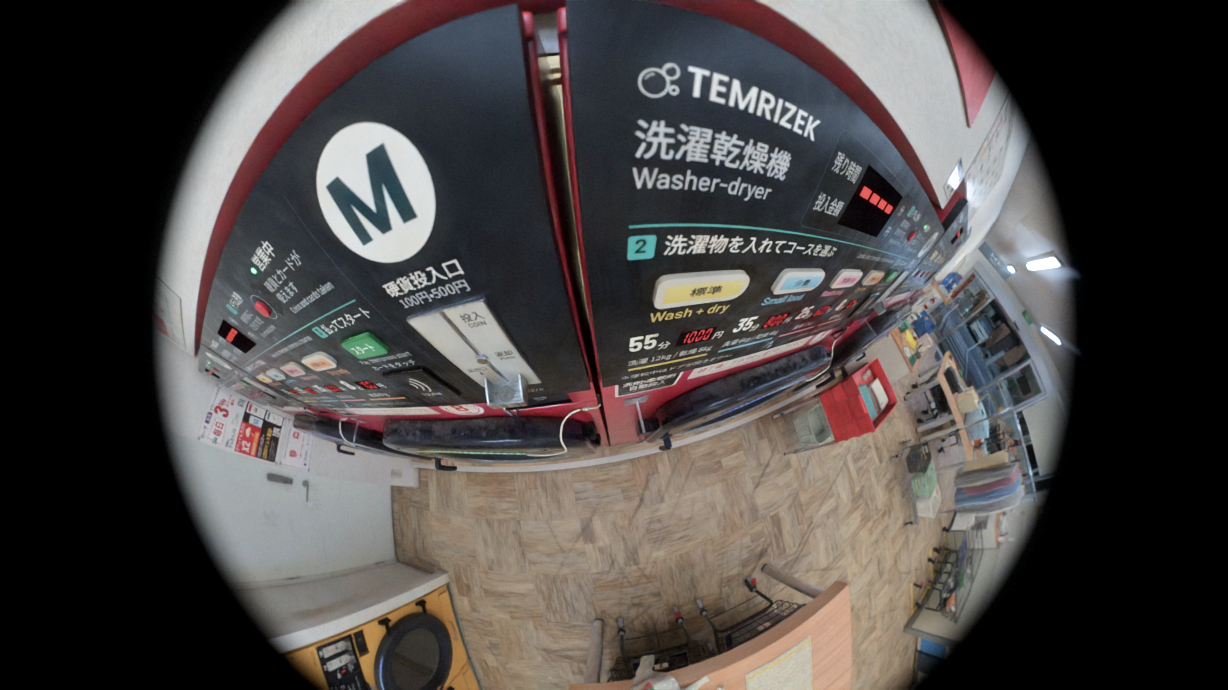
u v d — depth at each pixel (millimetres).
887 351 1131
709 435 1456
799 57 54
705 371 410
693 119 70
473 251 108
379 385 207
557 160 158
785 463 1340
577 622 703
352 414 329
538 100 67
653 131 75
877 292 285
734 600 734
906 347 941
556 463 1358
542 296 153
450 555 889
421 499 1112
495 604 710
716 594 797
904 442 1035
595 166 87
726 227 128
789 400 1556
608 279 153
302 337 89
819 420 1347
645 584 911
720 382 466
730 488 1295
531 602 776
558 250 144
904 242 147
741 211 118
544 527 1158
